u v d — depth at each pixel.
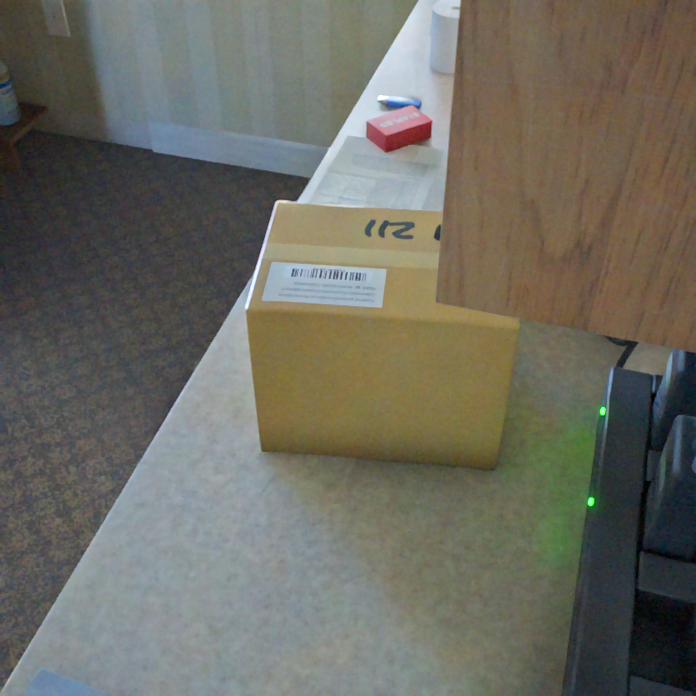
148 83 2.643
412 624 0.632
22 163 2.751
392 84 1.217
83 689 0.580
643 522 0.648
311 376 0.676
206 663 0.611
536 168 0.296
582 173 0.292
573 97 0.276
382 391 0.678
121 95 2.701
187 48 2.524
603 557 0.615
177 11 2.455
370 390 0.679
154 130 2.739
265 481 0.725
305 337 0.650
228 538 0.685
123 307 2.256
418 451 0.724
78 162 2.754
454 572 0.662
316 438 0.727
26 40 2.669
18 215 2.550
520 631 0.628
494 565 0.667
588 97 0.274
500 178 0.302
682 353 0.647
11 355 2.131
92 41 2.602
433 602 0.644
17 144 2.833
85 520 1.785
